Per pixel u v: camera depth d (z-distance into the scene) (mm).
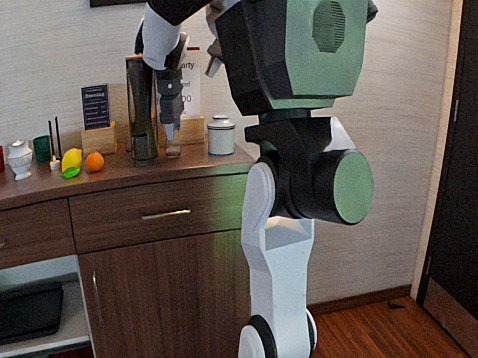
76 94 1362
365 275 2287
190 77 1343
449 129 1898
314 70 630
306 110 745
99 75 1362
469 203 1856
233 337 1566
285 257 883
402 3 1597
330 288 2237
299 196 714
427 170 2099
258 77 663
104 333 1361
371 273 2297
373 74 1731
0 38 1155
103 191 1145
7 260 1119
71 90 1347
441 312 2191
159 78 1109
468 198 1857
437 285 2198
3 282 1551
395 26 1645
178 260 1338
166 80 1108
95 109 1273
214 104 1572
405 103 1858
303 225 926
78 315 1480
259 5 612
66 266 1634
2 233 1077
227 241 1370
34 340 1351
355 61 664
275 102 687
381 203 2093
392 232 2213
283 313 926
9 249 1107
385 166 1993
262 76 661
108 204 1168
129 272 1294
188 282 1389
